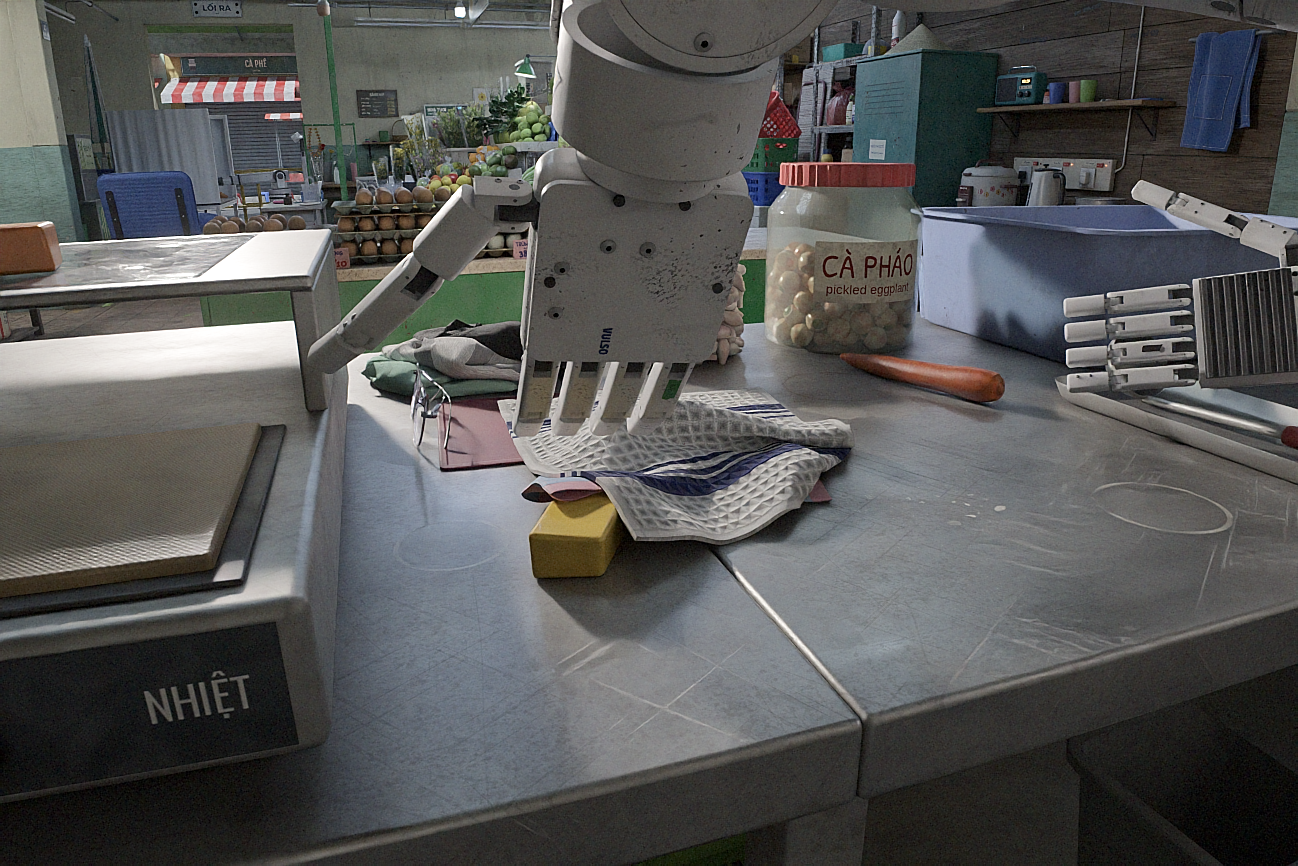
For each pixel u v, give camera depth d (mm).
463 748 292
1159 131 3315
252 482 337
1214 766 965
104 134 8229
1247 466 546
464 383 714
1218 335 565
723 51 237
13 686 231
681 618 374
